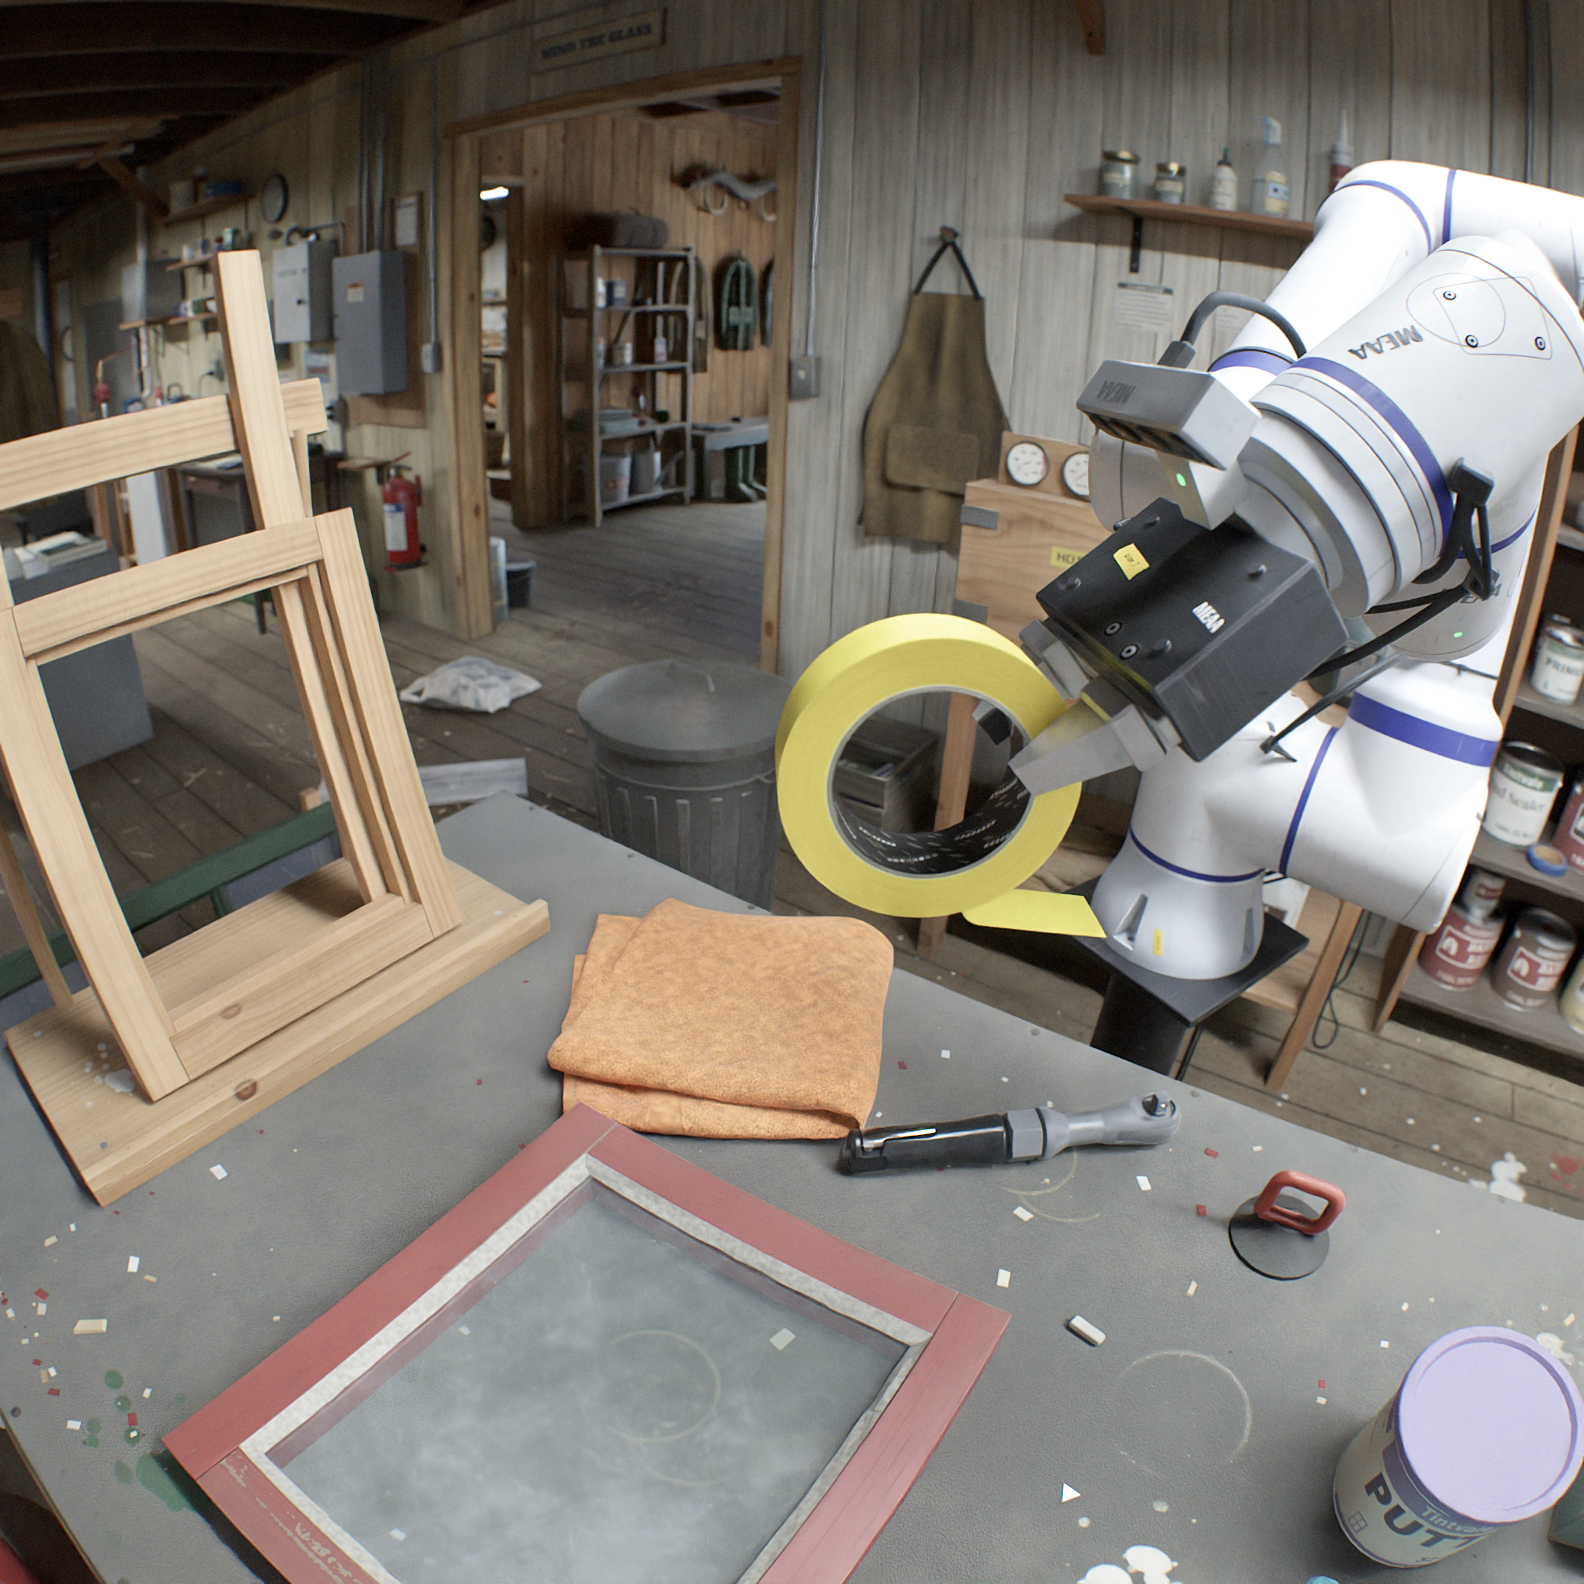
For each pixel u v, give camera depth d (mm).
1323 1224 535
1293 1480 393
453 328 3392
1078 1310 530
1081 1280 552
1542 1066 1746
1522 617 1514
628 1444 444
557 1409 462
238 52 3114
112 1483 348
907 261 2325
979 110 2043
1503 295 279
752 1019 744
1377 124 1523
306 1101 664
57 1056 635
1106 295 2068
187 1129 589
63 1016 678
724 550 5334
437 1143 644
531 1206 565
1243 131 1711
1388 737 754
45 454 562
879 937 864
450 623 4033
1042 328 2194
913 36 2043
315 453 3950
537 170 4852
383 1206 585
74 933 560
